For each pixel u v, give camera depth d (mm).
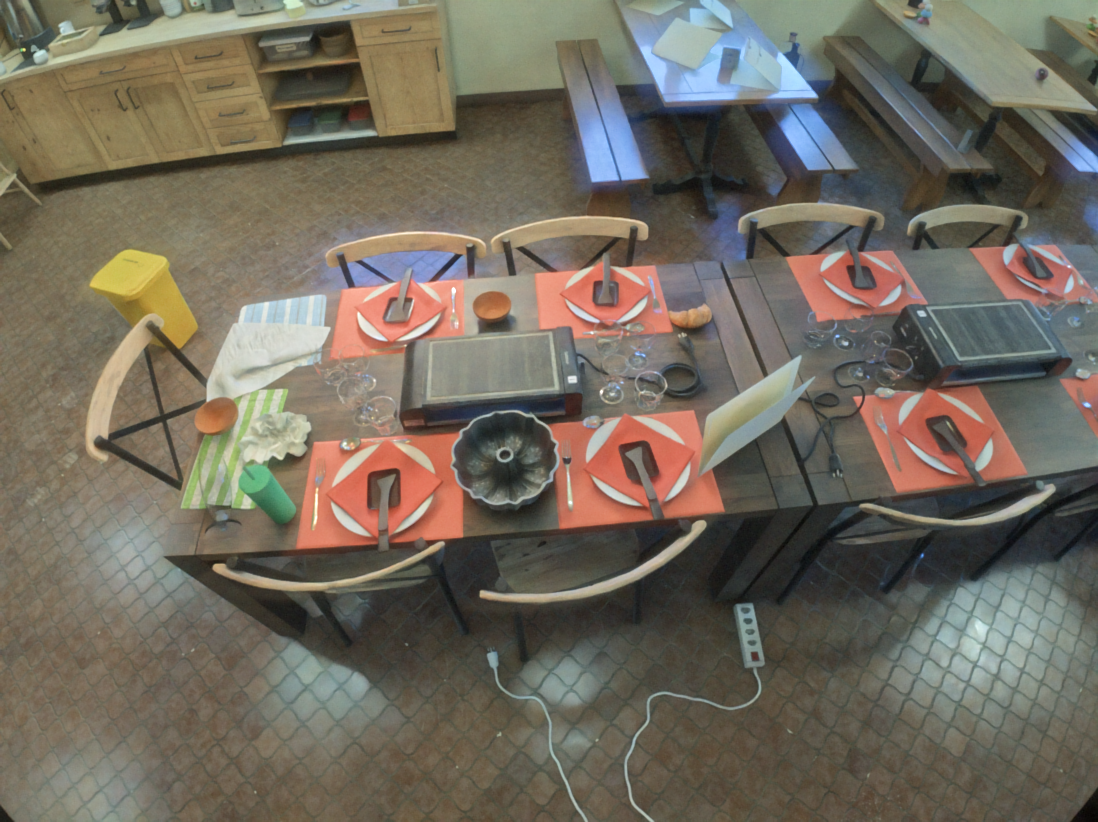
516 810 1652
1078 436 1494
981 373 1602
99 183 3805
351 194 3551
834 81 3889
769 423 1483
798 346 1719
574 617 2004
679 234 3231
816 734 1744
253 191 3620
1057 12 3700
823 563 2087
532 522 1405
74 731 1758
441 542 1300
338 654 1942
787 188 3173
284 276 3113
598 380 1662
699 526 1293
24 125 3355
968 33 3281
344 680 1890
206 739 1768
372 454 1505
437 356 1582
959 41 3190
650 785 1682
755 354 1742
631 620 1992
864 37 3925
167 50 3157
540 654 1933
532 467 1491
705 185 3340
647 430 1530
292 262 3180
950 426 1516
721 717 1793
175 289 2683
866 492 1425
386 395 1650
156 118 3486
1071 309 1791
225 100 3451
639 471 1448
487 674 1897
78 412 2593
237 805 1650
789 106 3229
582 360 1708
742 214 3328
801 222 3275
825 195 3431
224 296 3035
